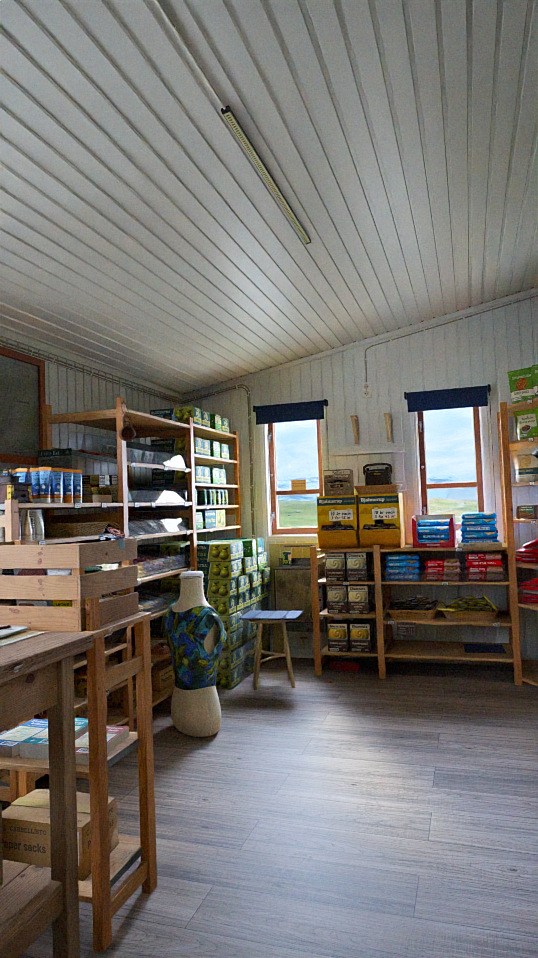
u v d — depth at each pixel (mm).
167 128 2021
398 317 4426
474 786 2555
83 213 2375
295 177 2435
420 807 2396
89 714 1702
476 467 4558
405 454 4650
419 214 2956
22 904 1495
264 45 1758
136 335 3717
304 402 4841
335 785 2611
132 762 2930
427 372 4619
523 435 3984
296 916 1786
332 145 2282
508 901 1818
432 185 2715
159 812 2433
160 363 4324
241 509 5040
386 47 1863
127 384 4398
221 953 1648
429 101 2151
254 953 1643
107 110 1877
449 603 4518
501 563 4032
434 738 3089
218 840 2211
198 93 1886
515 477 4414
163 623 4209
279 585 4764
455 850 2093
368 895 1869
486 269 3856
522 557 3963
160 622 4216
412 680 4109
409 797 2481
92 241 2584
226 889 1925
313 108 2062
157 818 2386
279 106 2029
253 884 1945
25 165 2041
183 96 1886
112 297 3142
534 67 2091
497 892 1861
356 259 3308
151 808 1943
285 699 3803
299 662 4693
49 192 2206
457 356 4557
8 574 1853
